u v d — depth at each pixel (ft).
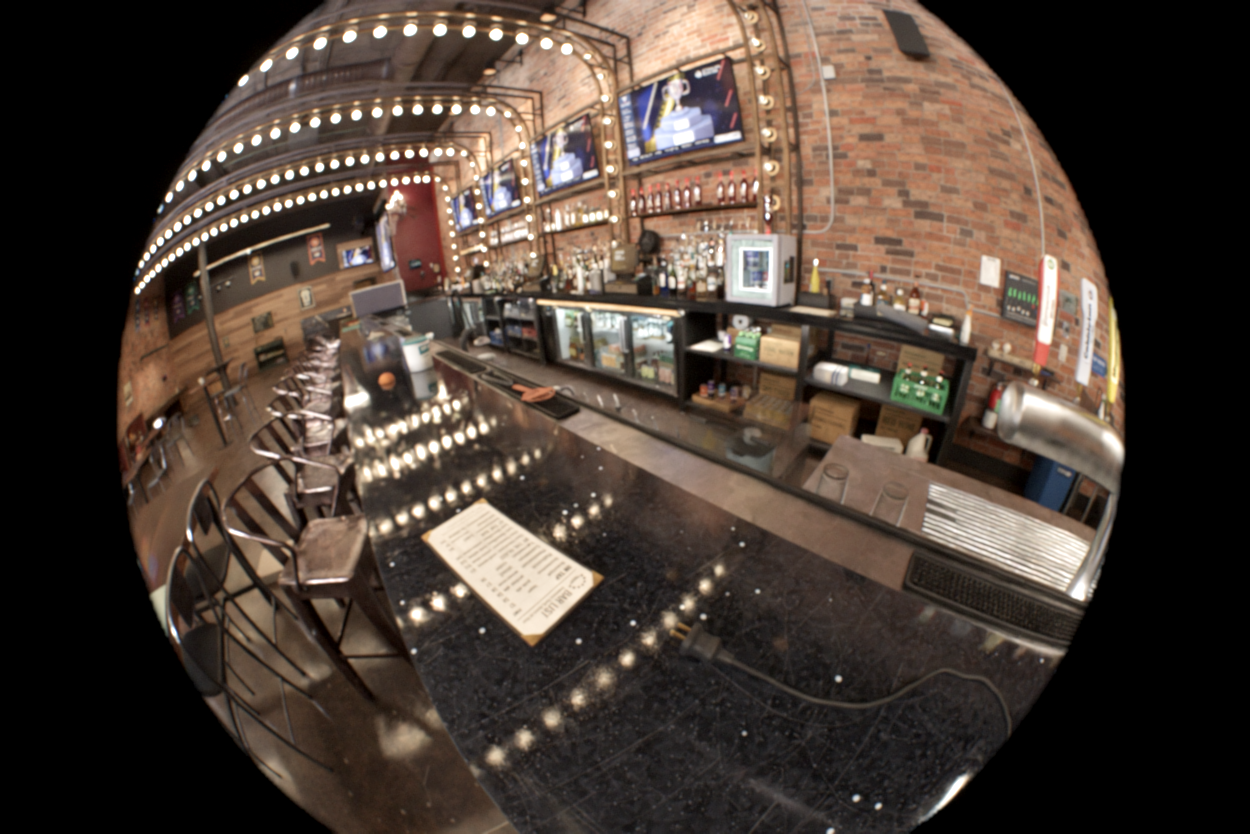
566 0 9.636
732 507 1.928
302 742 2.237
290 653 3.596
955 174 4.815
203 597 2.155
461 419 3.178
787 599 1.290
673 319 10.117
